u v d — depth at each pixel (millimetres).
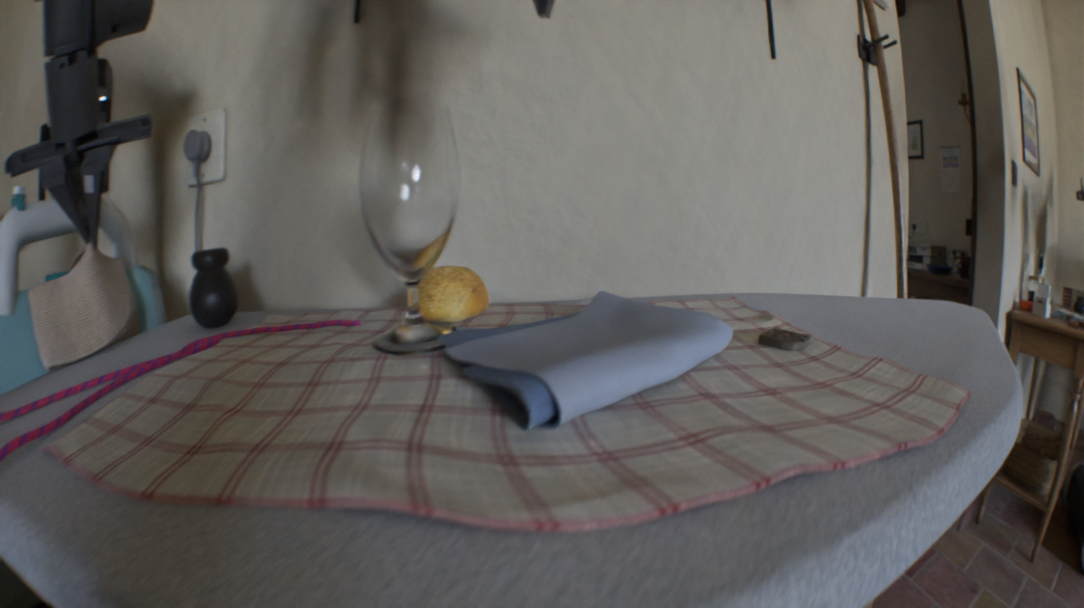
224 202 434
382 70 454
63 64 126
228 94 416
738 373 209
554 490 122
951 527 934
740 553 90
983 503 850
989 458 96
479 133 483
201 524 84
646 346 199
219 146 414
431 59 462
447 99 472
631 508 111
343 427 153
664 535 101
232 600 65
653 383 186
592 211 516
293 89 435
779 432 144
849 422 140
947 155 1947
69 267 371
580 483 126
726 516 105
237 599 66
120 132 203
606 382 165
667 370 191
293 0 418
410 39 454
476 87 475
